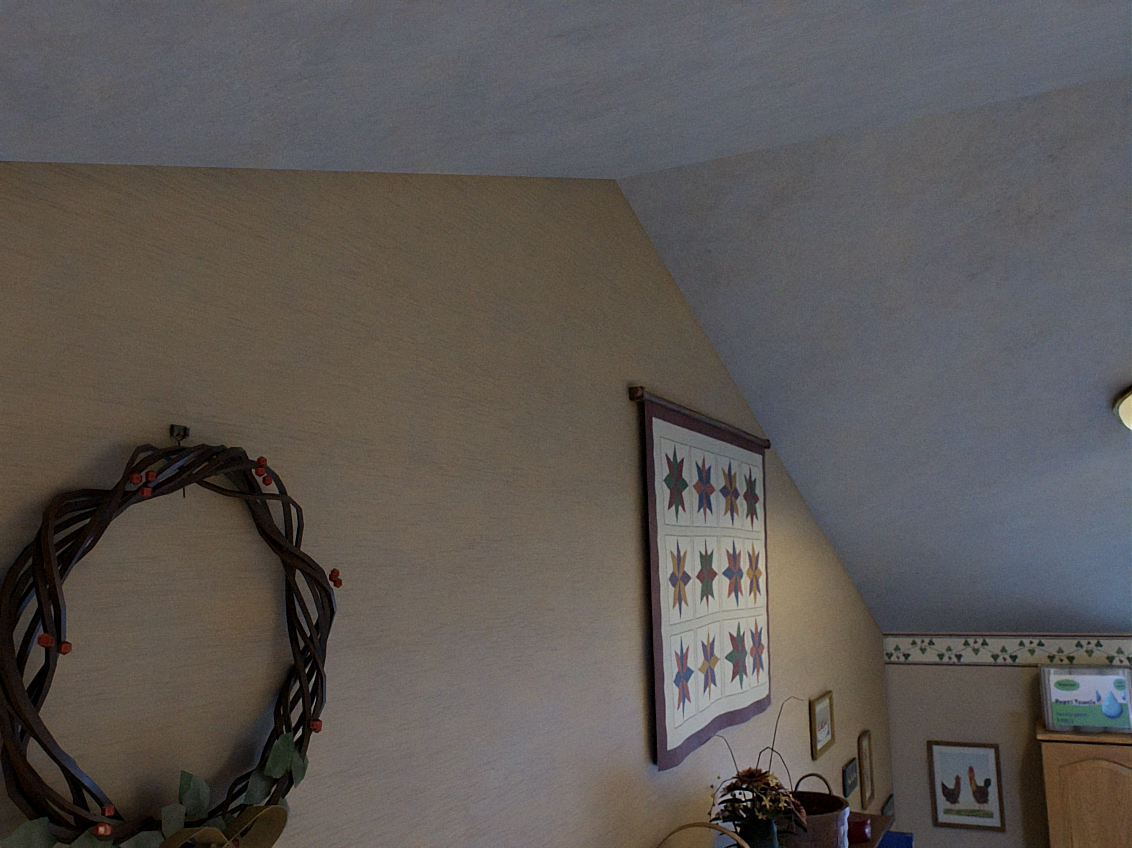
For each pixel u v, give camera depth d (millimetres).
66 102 693
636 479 2180
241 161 1083
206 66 659
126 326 965
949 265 2354
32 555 821
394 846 1283
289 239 1195
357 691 1241
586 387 1972
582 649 1853
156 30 562
